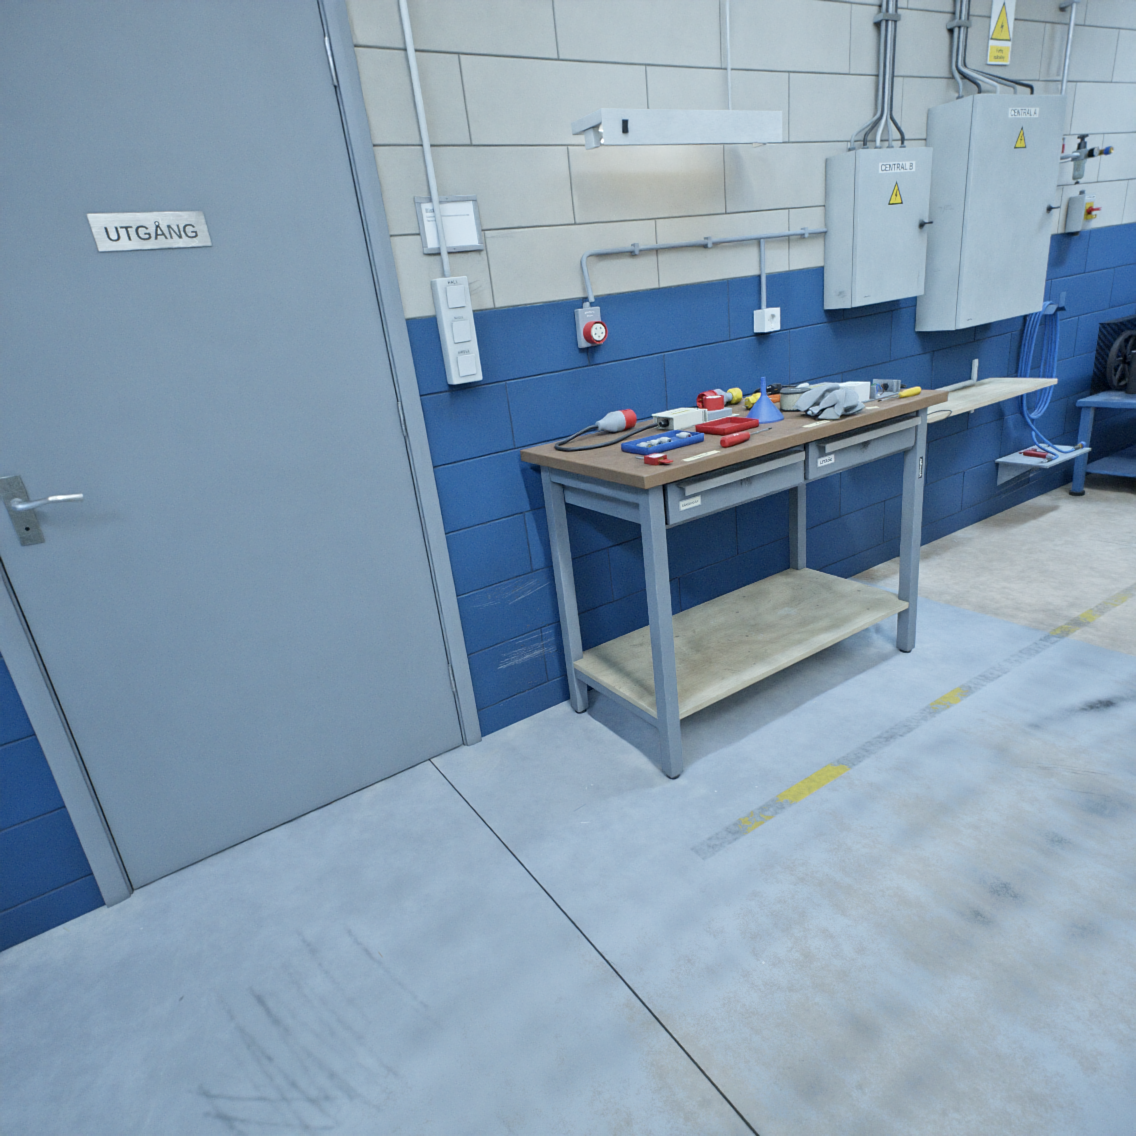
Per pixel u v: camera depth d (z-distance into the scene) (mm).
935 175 2903
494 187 2017
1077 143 3281
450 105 1907
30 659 1679
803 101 2531
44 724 1721
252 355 1789
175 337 1697
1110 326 3803
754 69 2394
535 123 2039
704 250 2449
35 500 1577
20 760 1725
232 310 1745
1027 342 3533
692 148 2333
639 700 2136
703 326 2520
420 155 1894
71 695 1750
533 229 2105
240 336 1766
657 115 1998
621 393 2399
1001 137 2838
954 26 2798
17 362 1559
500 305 2103
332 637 2058
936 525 3578
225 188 1685
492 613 2323
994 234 2958
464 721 2345
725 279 2529
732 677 2199
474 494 2194
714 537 2782
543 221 2116
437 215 1919
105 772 1827
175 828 1949
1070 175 3487
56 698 1736
